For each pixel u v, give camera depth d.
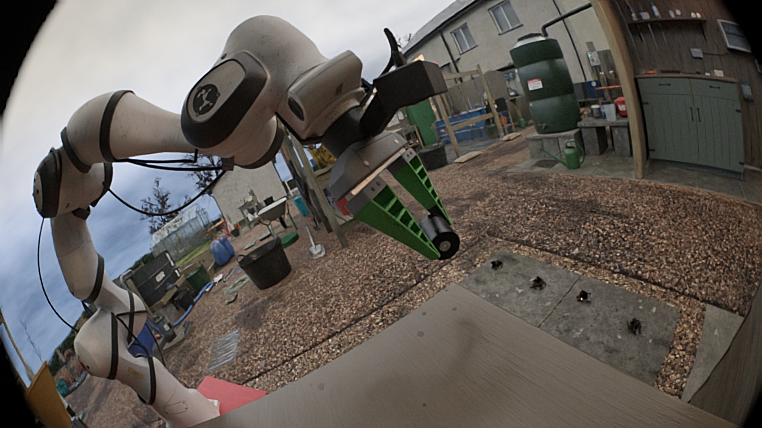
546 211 1.746
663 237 0.876
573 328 0.830
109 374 0.206
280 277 2.558
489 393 0.175
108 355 0.217
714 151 0.729
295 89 0.166
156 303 2.526
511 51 2.440
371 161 0.235
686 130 0.968
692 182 0.980
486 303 0.276
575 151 2.126
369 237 2.742
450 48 9.972
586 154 2.395
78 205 0.192
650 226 1.002
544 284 1.137
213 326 2.147
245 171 10.878
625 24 1.152
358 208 0.221
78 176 0.173
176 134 0.270
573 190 1.834
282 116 0.231
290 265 2.786
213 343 1.811
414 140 9.446
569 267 1.149
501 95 6.653
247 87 0.189
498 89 6.611
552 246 1.361
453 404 0.179
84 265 0.216
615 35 1.051
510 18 6.737
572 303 0.942
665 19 0.610
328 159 2.549
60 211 0.145
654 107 1.200
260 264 2.392
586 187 1.785
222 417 0.223
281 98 0.214
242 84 0.184
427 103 8.892
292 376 1.216
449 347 0.241
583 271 1.069
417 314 0.308
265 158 0.318
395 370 0.239
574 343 0.768
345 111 0.228
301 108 0.181
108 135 0.162
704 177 0.899
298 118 0.210
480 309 0.272
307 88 0.167
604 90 2.051
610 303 0.813
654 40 0.957
